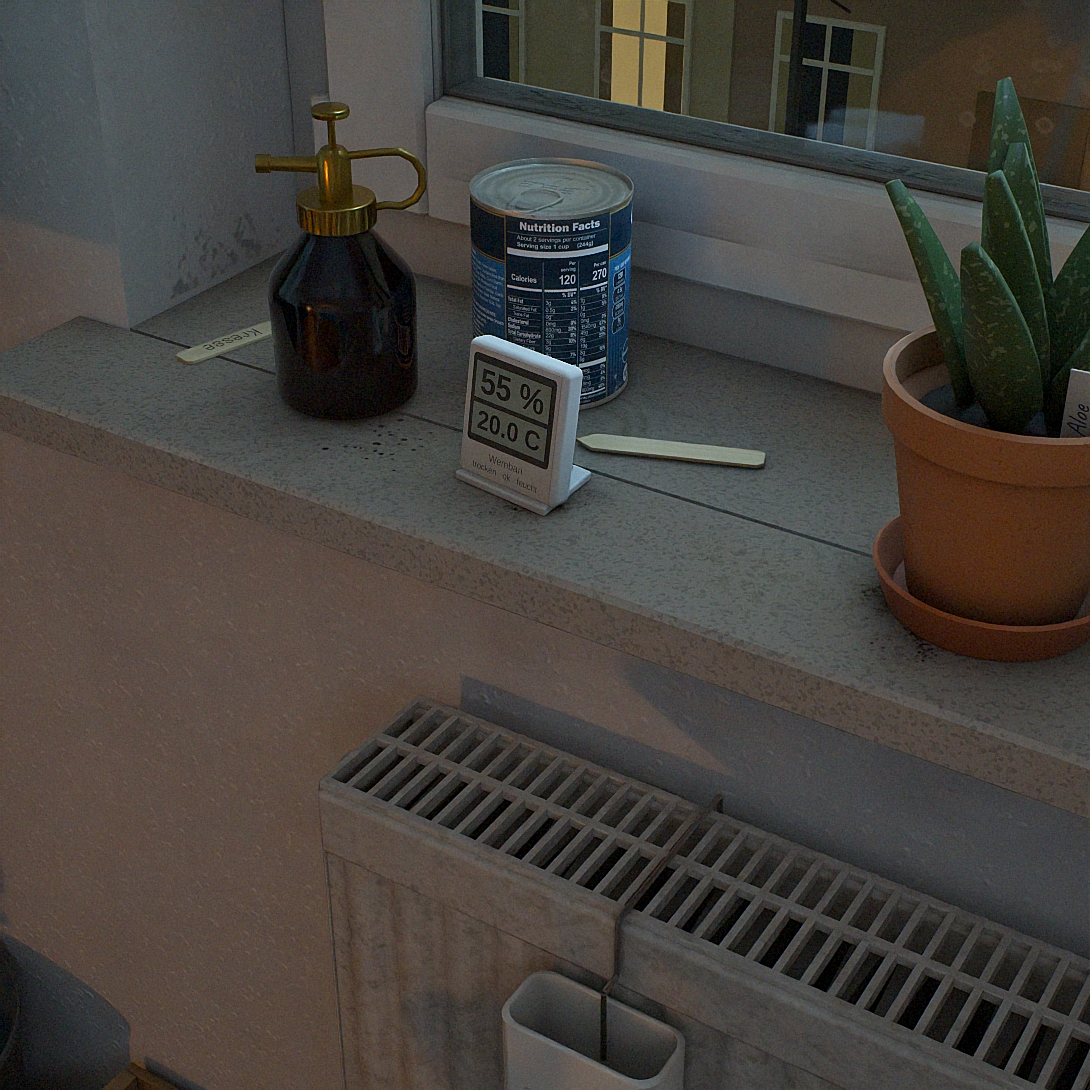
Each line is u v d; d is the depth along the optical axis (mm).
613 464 900
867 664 750
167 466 922
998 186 649
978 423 733
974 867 880
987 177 650
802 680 754
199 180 1058
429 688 1044
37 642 1252
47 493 1163
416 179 1055
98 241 1022
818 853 884
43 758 1320
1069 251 855
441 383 980
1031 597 739
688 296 1010
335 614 1060
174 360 1004
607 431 931
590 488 879
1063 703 727
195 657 1157
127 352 1012
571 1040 895
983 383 706
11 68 995
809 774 911
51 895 1409
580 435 927
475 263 930
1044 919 871
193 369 994
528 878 874
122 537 1141
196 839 1257
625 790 926
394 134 1048
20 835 1392
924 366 775
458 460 904
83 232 1025
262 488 889
